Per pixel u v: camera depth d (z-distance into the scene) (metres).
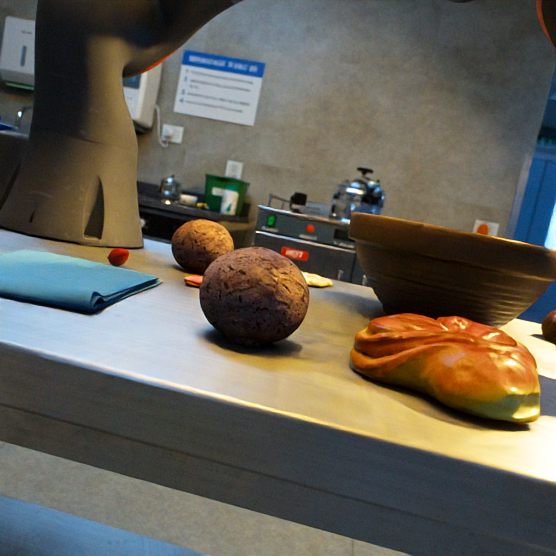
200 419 0.295
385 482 0.283
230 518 1.623
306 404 0.308
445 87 2.694
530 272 0.582
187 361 0.343
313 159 2.821
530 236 5.639
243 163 2.878
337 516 0.338
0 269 0.480
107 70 0.787
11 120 3.057
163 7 0.842
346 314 0.651
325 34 2.760
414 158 2.744
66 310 0.407
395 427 0.300
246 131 2.862
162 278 0.642
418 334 0.381
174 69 2.892
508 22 2.626
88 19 0.753
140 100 2.724
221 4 0.815
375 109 2.753
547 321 0.786
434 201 2.747
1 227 0.810
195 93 2.880
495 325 0.651
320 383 0.353
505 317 0.641
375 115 2.756
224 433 0.294
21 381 0.310
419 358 0.366
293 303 0.398
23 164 0.819
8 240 0.696
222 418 0.293
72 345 0.328
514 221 2.695
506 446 0.305
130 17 0.791
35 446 0.366
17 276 0.466
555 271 0.603
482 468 0.275
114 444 0.357
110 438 0.357
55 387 0.307
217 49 2.849
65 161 0.796
